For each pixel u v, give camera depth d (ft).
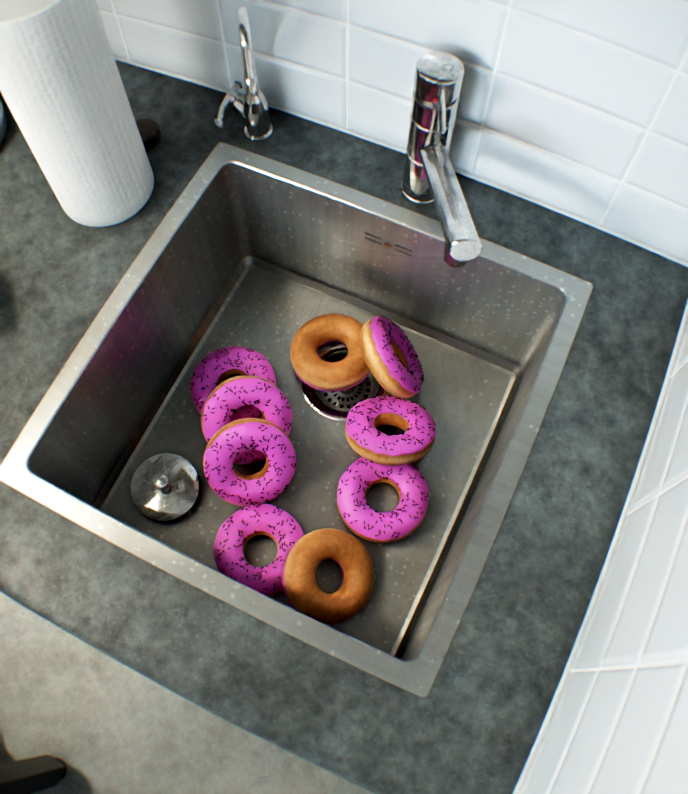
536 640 1.929
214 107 2.662
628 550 1.871
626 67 1.819
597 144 2.118
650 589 1.572
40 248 2.431
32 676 4.639
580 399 2.196
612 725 1.400
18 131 2.646
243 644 1.936
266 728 1.851
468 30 1.961
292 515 2.738
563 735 1.667
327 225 2.655
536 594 1.977
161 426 2.876
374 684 1.893
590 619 1.922
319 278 3.044
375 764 1.813
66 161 2.124
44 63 1.756
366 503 2.653
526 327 2.648
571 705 1.724
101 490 2.746
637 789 1.132
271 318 3.056
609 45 1.785
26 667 4.661
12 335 2.303
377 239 2.589
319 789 4.372
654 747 1.157
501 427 2.824
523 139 2.249
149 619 1.962
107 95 2.000
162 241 2.425
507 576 1.998
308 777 4.402
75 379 2.236
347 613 2.474
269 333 3.029
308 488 2.778
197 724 4.532
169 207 2.484
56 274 2.388
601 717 1.484
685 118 1.867
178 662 1.918
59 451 2.314
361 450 2.634
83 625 1.955
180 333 2.851
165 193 2.508
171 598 1.984
